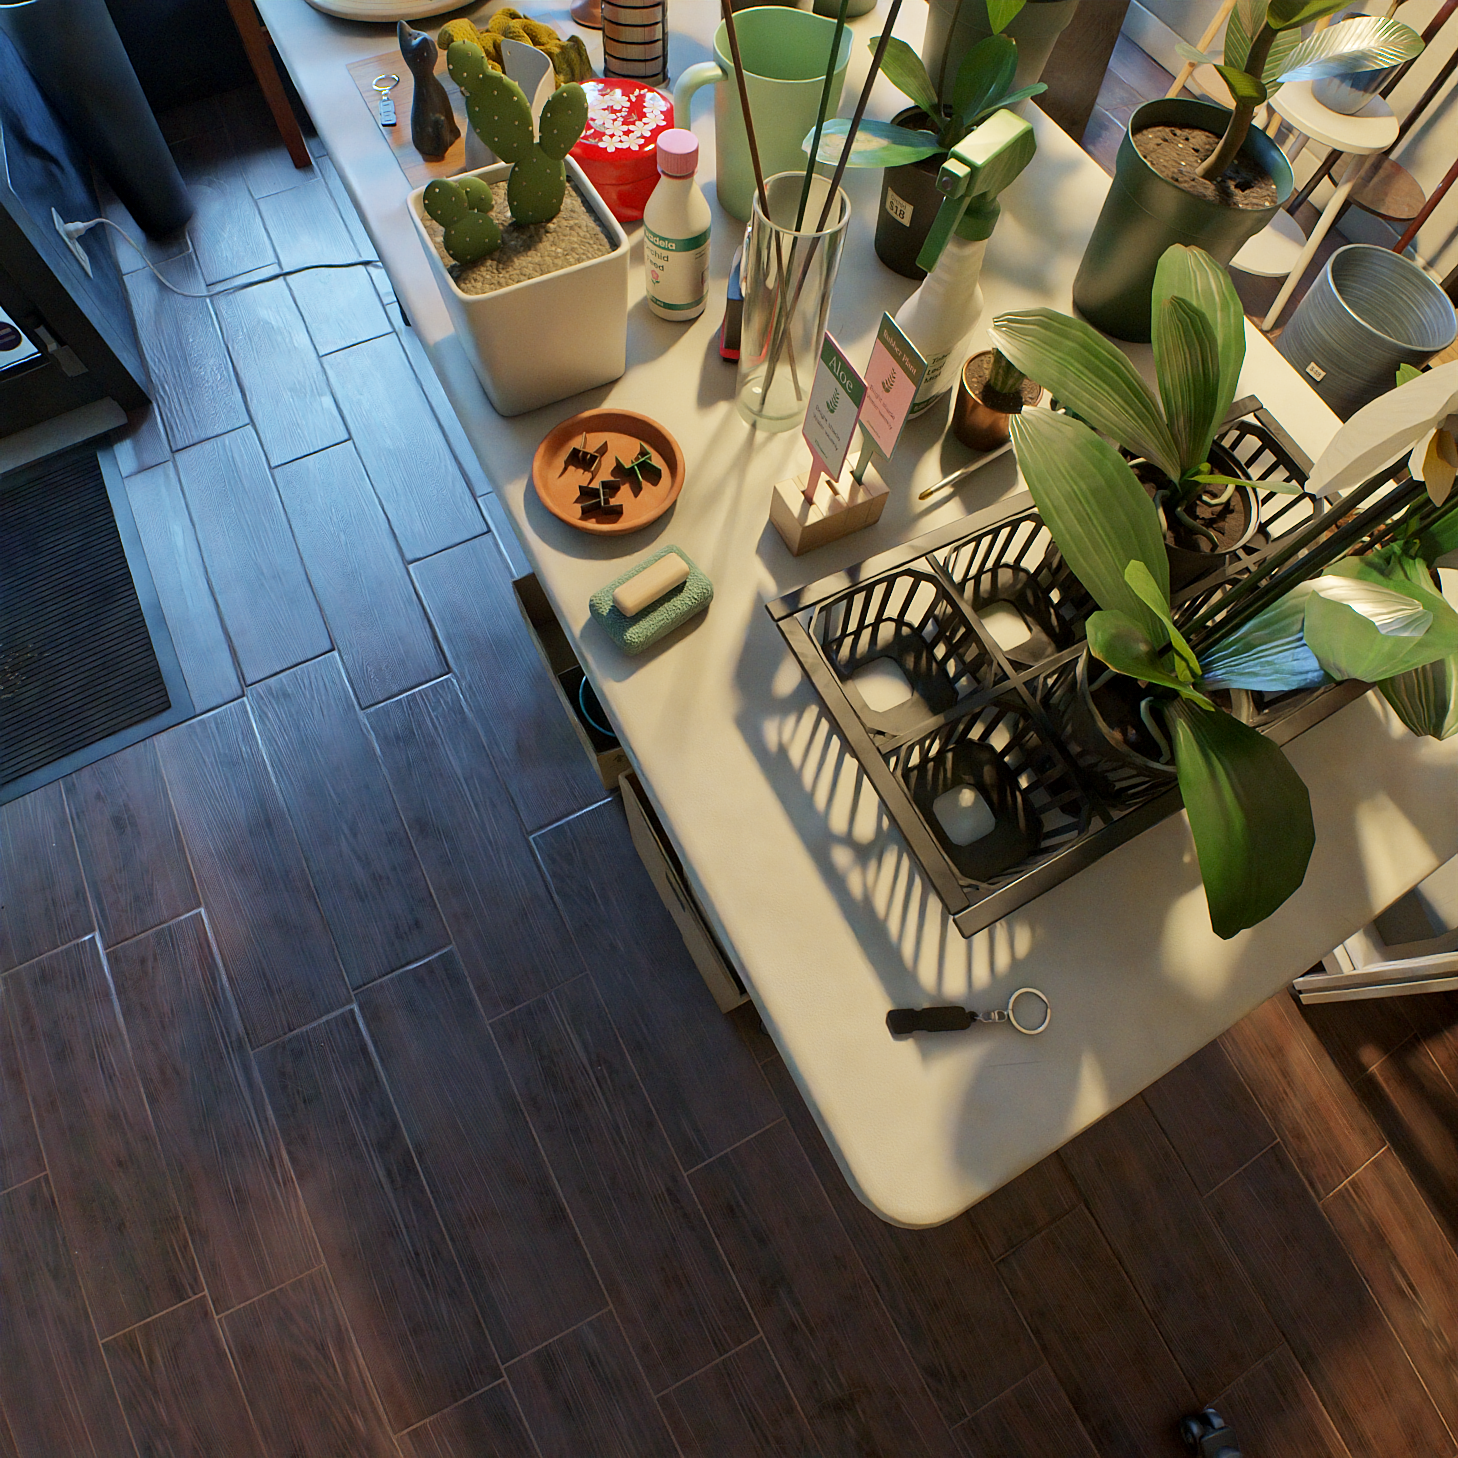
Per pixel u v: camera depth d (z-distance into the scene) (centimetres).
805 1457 102.2
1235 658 46.7
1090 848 50.8
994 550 66.1
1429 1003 128.8
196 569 143.1
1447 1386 107.7
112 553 142.4
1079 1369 107.6
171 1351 101.2
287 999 118.8
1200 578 62.7
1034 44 72.7
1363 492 29.5
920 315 61.4
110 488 147.6
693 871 55.8
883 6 94.4
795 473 67.6
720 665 60.9
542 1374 103.9
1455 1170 119.3
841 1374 106.1
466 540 148.6
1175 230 63.8
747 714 59.6
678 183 61.6
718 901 54.8
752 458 67.8
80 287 137.7
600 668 60.3
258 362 160.6
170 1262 105.2
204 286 167.7
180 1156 110.1
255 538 146.1
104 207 175.2
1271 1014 126.9
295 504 149.1
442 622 142.3
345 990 119.9
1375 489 29.1
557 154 55.6
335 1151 112.0
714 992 114.9
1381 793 60.7
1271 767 46.8
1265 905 47.8
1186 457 53.7
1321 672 42.6
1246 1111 121.3
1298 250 173.2
